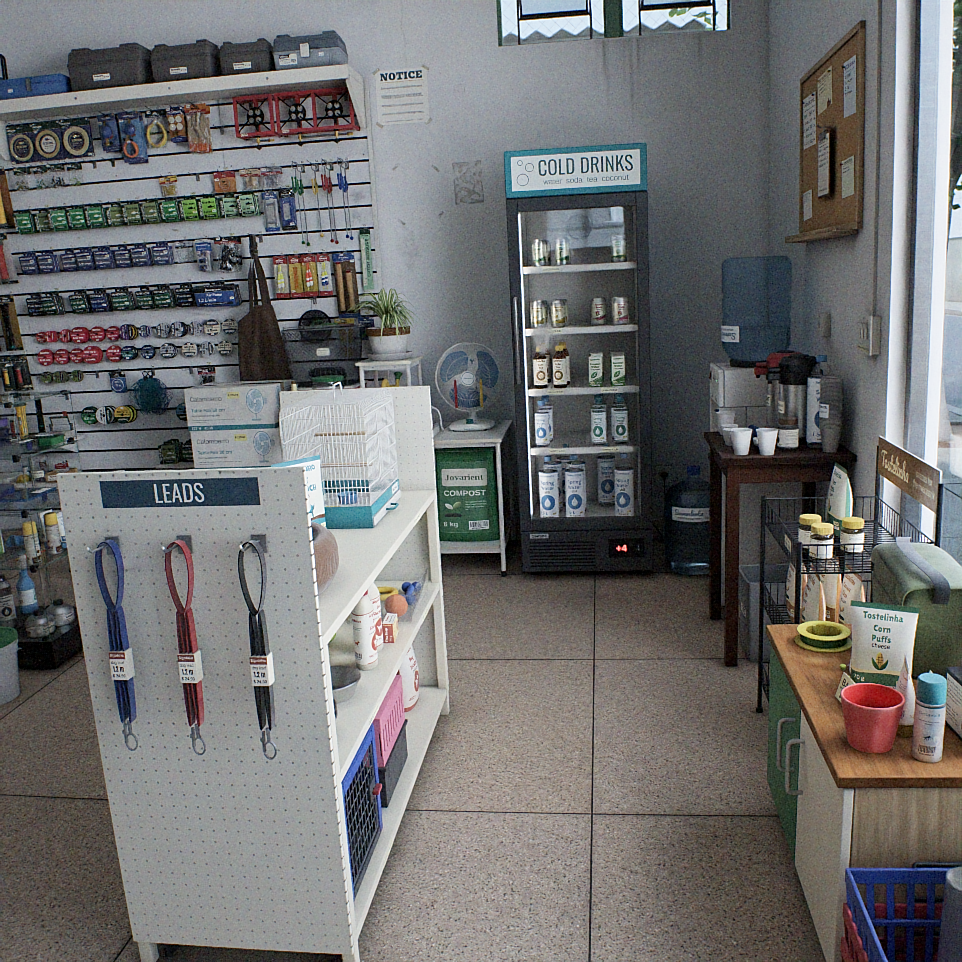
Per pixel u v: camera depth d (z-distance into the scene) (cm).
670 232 447.3
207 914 181.2
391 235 463.8
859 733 161.7
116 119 462.6
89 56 434.1
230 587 164.7
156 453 502.7
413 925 197.2
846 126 293.0
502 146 447.9
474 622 375.4
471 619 378.9
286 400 282.0
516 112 443.6
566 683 314.1
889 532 254.4
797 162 372.5
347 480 274.2
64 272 486.5
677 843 221.3
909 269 256.2
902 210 253.1
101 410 492.5
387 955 188.3
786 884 203.5
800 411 315.5
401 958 187.3
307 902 177.6
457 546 431.8
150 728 173.2
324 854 174.7
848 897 154.7
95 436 504.9
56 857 226.7
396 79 446.8
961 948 141.5
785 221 401.0
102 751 175.7
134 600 167.7
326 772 170.6
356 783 215.1
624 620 368.9
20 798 255.2
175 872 179.9
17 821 243.5
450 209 457.5
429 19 438.9
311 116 453.6
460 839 227.9
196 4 450.1
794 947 183.8
